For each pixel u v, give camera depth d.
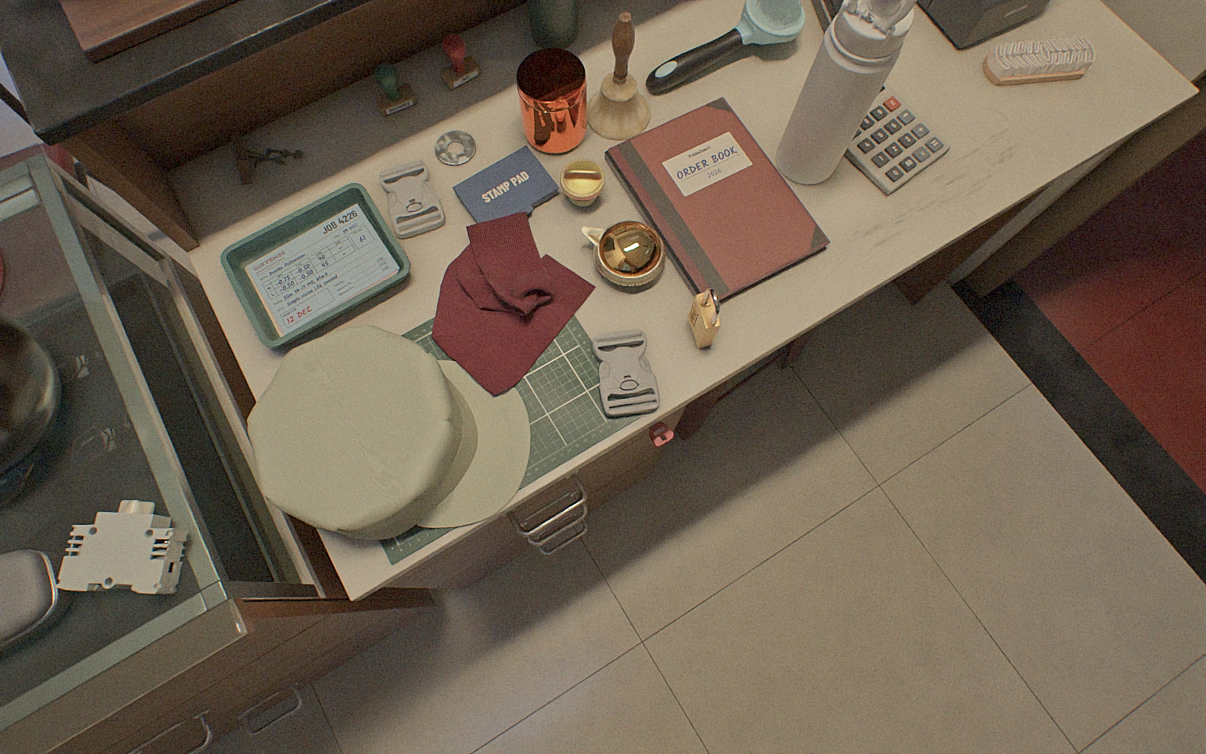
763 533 1.455
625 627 1.396
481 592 1.419
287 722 1.342
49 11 0.636
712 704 1.350
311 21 0.644
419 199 0.827
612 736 1.333
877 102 0.868
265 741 1.332
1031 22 0.929
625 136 0.866
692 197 0.824
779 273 0.811
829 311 0.795
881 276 0.809
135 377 0.637
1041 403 1.542
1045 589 1.416
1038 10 0.917
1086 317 1.608
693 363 0.776
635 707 1.349
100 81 0.610
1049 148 0.865
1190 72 0.972
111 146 0.704
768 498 1.478
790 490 1.483
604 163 0.860
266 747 1.328
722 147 0.846
